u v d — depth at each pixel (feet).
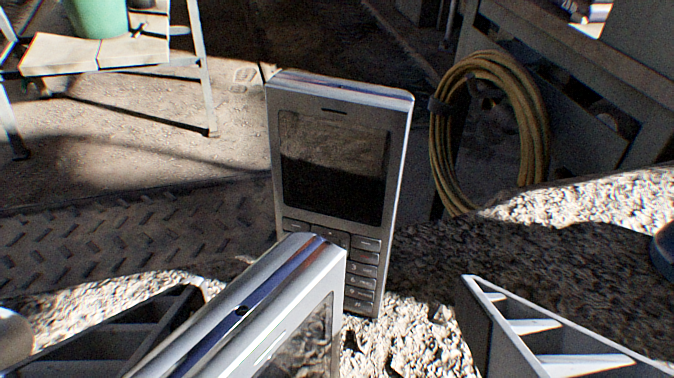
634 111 1.598
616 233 0.878
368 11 10.123
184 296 0.393
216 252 4.525
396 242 0.839
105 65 5.327
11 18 9.079
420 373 0.648
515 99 1.914
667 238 0.770
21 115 6.368
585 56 1.704
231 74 7.560
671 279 0.757
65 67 5.159
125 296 0.727
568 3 1.826
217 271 0.773
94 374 0.287
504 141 6.280
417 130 6.425
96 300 0.720
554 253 0.835
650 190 0.971
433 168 2.636
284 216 0.620
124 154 5.746
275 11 9.916
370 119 0.481
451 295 0.755
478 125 6.584
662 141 1.499
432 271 0.791
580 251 0.841
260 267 0.302
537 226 0.884
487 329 0.356
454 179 2.546
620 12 1.546
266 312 0.275
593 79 1.750
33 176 5.356
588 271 0.803
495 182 5.572
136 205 5.010
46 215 4.827
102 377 0.288
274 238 4.699
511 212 0.907
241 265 0.784
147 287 0.742
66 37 5.679
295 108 0.501
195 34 5.571
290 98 0.495
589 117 1.764
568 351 0.343
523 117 1.876
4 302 0.709
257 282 0.292
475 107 6.986
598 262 0.821
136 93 6.958
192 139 6.060
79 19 5.471
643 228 0.894
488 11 2.329
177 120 6.411
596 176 1.038
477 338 0.380
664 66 1.425
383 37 8.987
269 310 0.276
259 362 0.275
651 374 0.288
